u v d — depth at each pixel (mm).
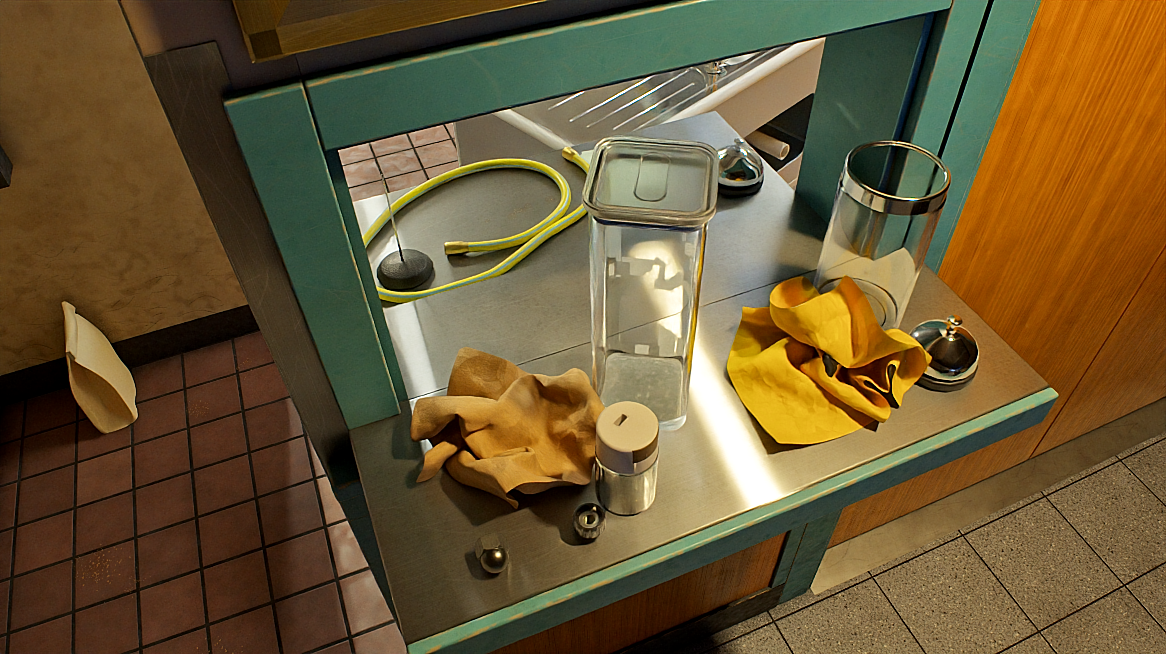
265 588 1867
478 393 871
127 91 1830
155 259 2151
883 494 1800
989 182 1139
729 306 982
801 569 1712
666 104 1588
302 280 708
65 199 1941
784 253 1046
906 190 794
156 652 1761
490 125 1639
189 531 1974
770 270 1025
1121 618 1763
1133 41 1050
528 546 766
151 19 534
